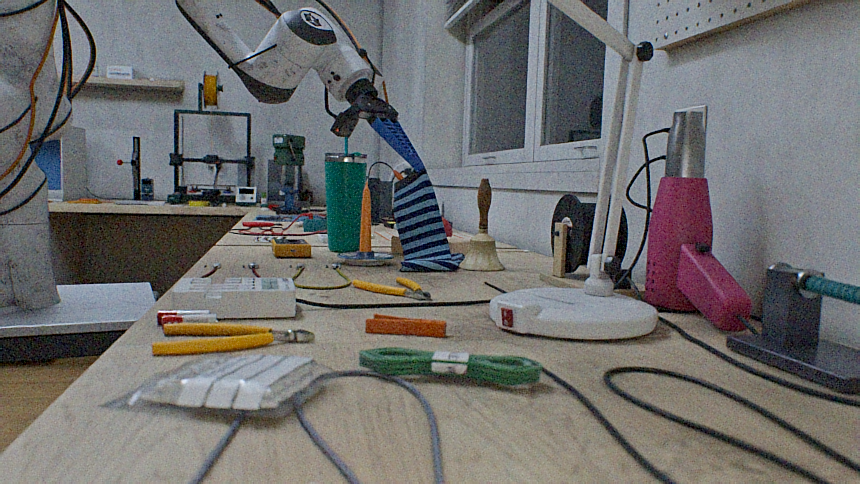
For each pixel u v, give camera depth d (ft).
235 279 2.529
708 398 1.561
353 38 4.162
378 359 1.622
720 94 2.871
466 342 2.042
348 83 4.007
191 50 12.185
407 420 1.356
